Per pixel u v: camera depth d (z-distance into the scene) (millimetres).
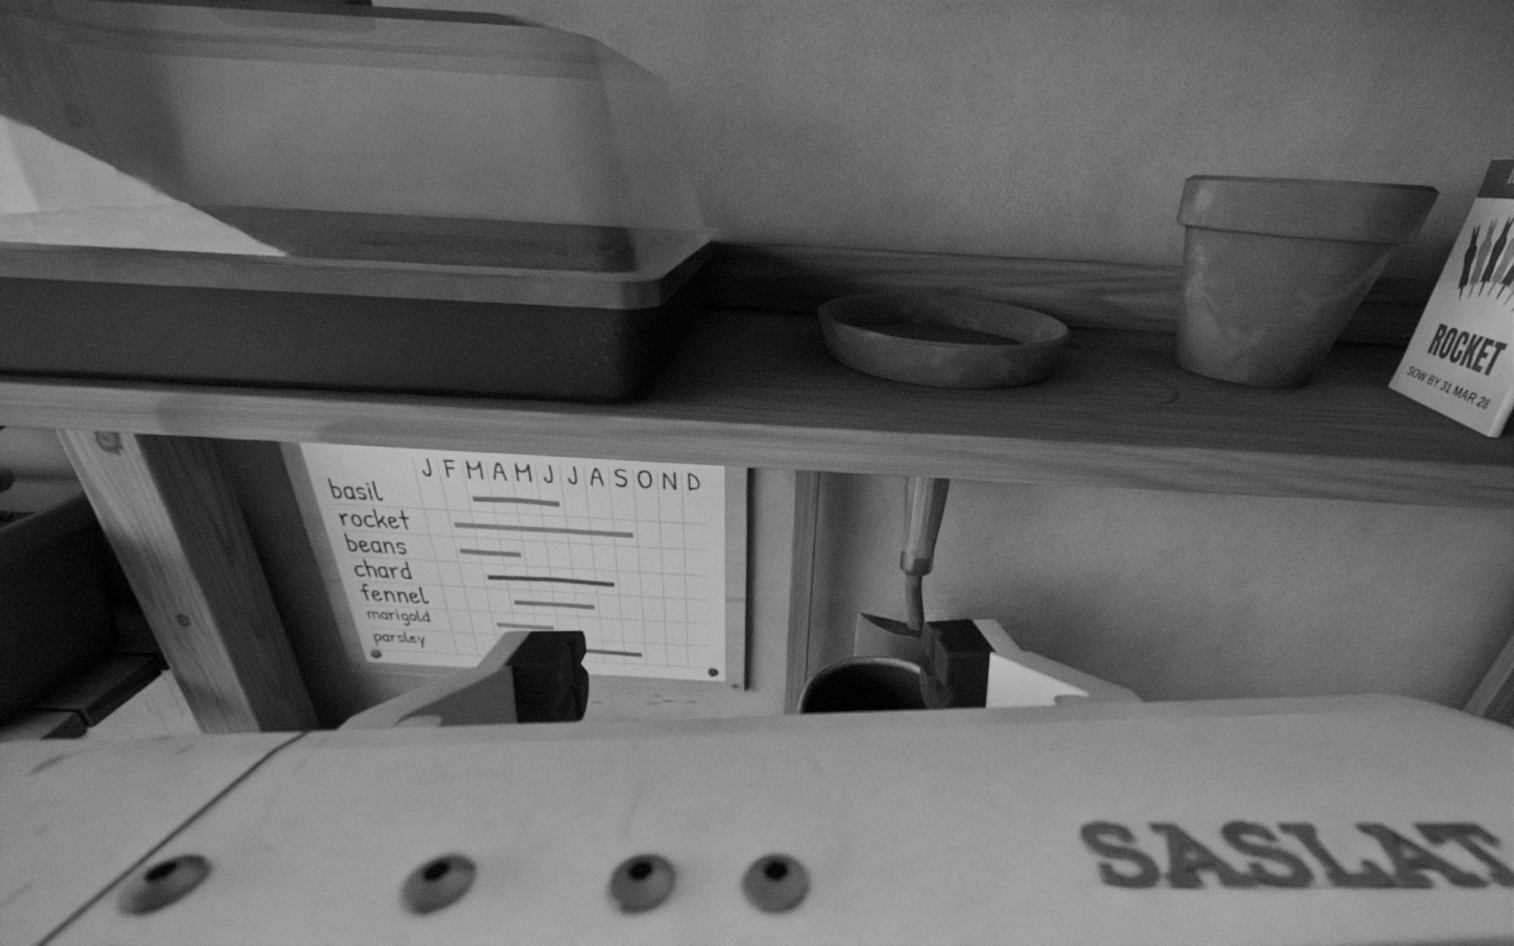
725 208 475
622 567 601
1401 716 85
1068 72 434
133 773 72
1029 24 423
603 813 67
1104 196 466
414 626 636
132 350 264
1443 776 74
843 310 405
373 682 682
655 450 274
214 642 560
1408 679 649
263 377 270
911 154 457
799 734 80
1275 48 425
